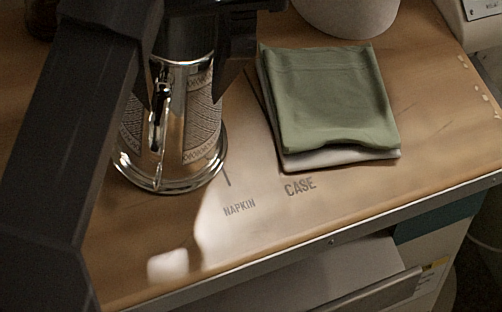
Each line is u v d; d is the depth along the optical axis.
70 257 0.384
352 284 1.103
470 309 1.905
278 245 0.730
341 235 0.761
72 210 0.397
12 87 0.749
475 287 1.941
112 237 0.694
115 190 0.719
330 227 0.754
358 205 0.775
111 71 0.425
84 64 0.424
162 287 0.681
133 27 0.432
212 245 0.714
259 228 0.735
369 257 1.129
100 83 0.422
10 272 0.376
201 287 0.697
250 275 0.725
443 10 0.945
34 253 0.381
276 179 0.767
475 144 0.853
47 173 0.401
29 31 0.784
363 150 0.801
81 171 0.404
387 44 0.899
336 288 1.094
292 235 0.739
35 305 0.373
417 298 1.344
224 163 0.762
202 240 0.714
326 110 0.805
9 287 0.374
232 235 0.724
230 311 1.034
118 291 0.669
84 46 0.427
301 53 0.841
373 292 1.062
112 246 0.689
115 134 0.431
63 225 0.394
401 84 0.872
